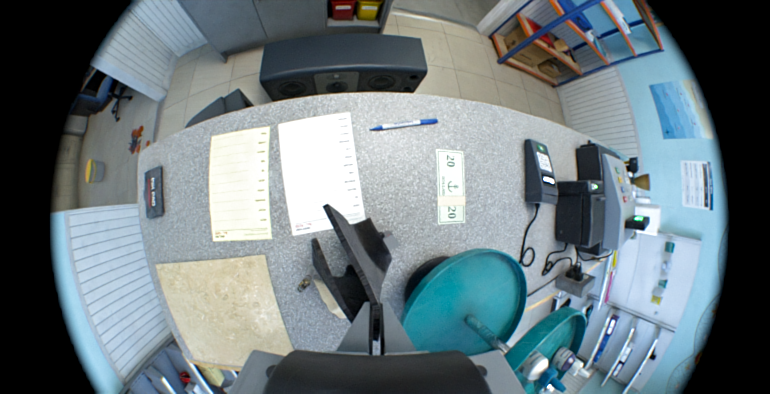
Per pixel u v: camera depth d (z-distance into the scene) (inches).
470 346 12.62
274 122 12.37
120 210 19.70
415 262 15.90
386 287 15.59
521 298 12.92
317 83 38.50
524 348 5.09
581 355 58.92
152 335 23.31
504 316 13.03
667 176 21.50
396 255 15.48
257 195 12.71
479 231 16.97
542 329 5.27
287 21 30.53
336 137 13.54
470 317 11.78
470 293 11.91
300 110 12.71
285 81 34.31
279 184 13.03
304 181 13.40
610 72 32.33
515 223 17.93
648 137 26.68
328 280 5.40
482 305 12.30
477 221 16.81
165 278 10.79
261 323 13.49
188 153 10.73
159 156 9.73
